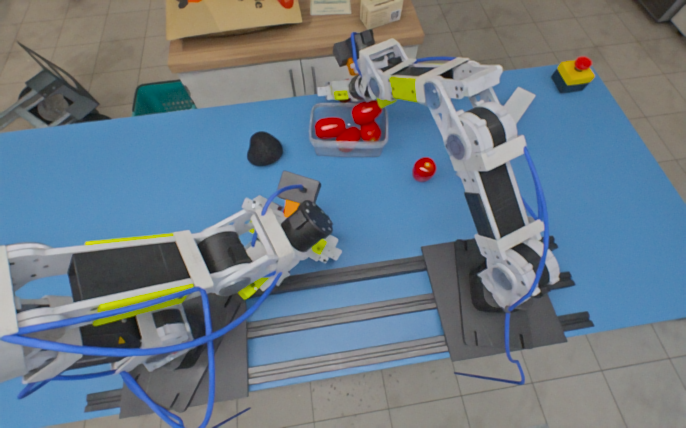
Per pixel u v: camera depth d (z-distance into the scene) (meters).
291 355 0.641
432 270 0.674
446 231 0.748
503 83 0.941
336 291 0.693
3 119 1.607
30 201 0.795
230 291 0.402
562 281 0.668
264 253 0.447
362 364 0.606
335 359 0.610
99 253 0.314
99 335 0.373
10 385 0.625
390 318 0.669
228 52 1.101
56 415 0.603
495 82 0.434
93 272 0.301
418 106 0.908
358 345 0.647
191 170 0.827
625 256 0.718
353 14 1.177
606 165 0.819
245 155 0.845
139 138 0.873
